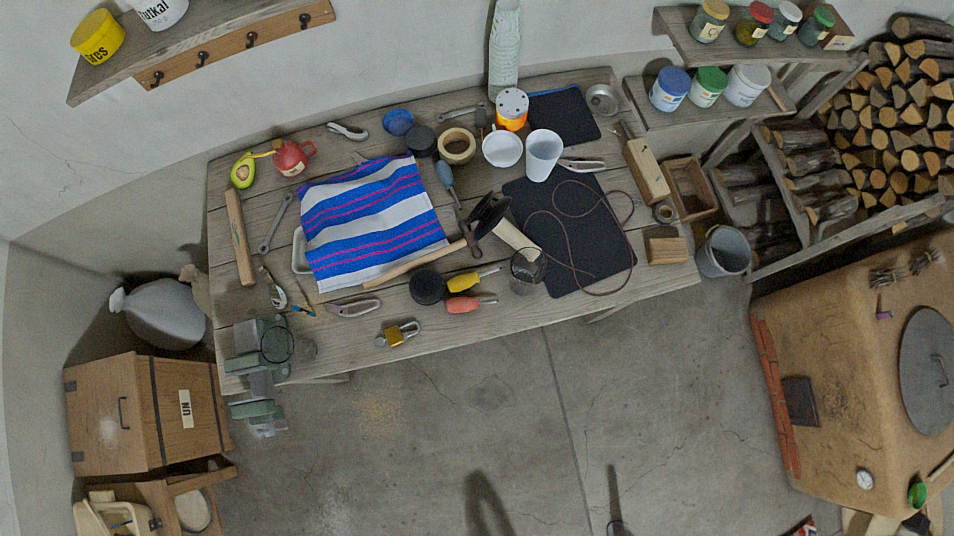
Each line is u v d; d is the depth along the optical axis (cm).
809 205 134.6
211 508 151.8
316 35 81.9
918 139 97.8
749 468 161.5
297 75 92.1
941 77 81.6
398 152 109.2
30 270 115.0
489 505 164.7
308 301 100.6
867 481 105.5
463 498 165.9
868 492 106.0
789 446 154.9
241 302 101.3
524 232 101.7
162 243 150.4
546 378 176.5
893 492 94.1
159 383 134.0
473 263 101.2
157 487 117.0
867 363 107.3
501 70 97.4
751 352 174.2
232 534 163.5
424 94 112.7
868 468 106.8
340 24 80.9
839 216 131.9
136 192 113.2
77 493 111.9
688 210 186.2
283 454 172.4
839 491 121.8
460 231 103.2
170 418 134.7
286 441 173.8
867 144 124.0
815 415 135.4
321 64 91.0
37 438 102.0
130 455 113.9
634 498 162.2
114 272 159.7
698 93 113.1
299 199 107.1
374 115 112.5
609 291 98.4
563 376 176.4
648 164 99.1
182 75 77.2
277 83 92.5
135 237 138.6
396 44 91.4
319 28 80.2
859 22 96.4
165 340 164.4
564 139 108.0
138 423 116.5
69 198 101.2
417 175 100.7
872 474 104.6
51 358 118.6
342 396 177.9
